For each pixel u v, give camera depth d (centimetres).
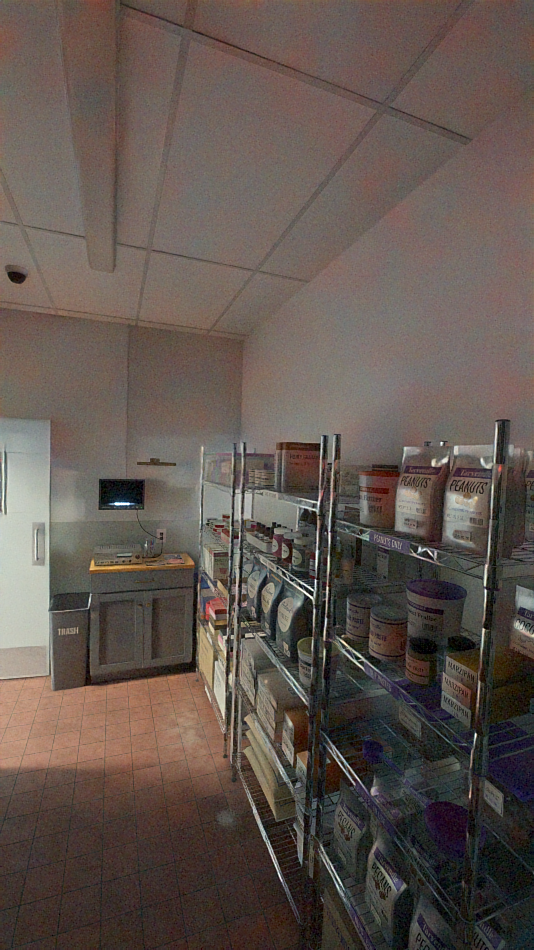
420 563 149.3
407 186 160.6
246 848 185.5
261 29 102.6
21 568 314.1
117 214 186.4
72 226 197.3
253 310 303.3
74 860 176.4
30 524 314.0
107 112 120.9
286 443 168.4
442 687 87.7
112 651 314.9
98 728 264.3
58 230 201.2
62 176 161.2
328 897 128.7
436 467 95.4
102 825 194.3
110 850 181.8
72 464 336.7
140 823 196.3
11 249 221.5
